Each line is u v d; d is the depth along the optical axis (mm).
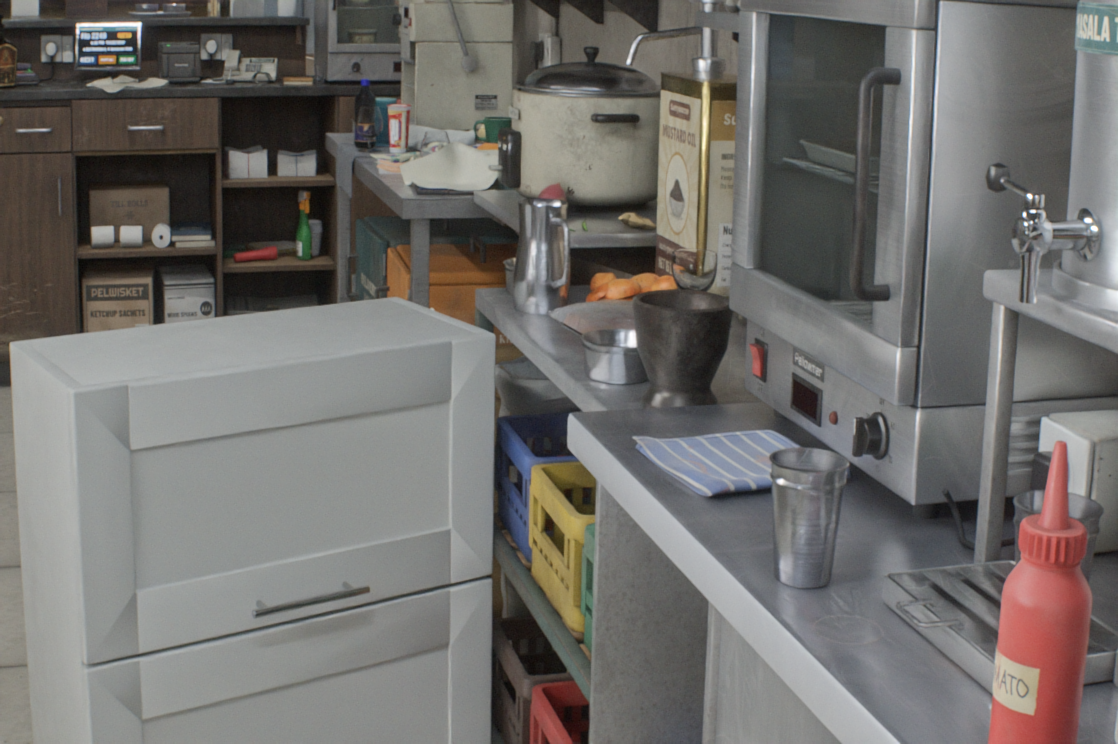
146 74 5957
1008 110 1467
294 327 2725
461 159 3695
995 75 1456
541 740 2650
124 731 2419
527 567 2691
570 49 4354
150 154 6029
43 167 5406
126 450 2350
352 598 2633
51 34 5826
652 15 3636
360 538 2631
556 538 2652
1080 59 1235
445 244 4232
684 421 1871
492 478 2765
